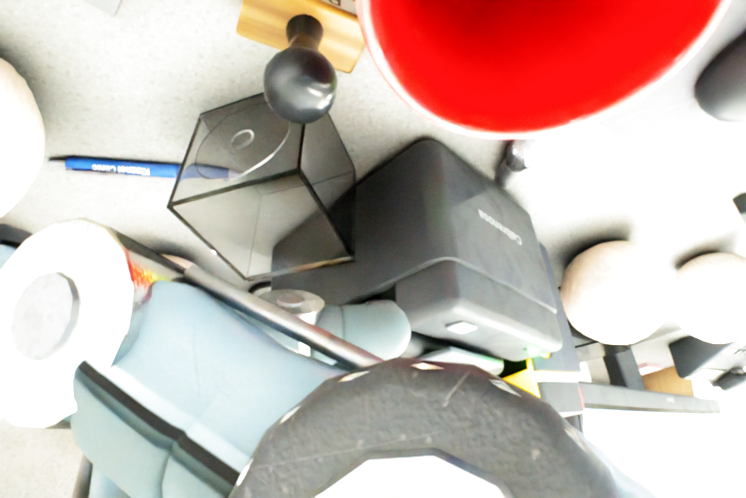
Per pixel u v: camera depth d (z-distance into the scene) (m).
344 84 0.240
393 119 0.265
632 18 0.133
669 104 0.251
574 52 0.149
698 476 0.527
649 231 0.395
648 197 0.346
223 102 0.248
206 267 0.425
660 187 0.334
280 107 0.164
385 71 0.123
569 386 0.335
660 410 0.513
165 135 0.268
